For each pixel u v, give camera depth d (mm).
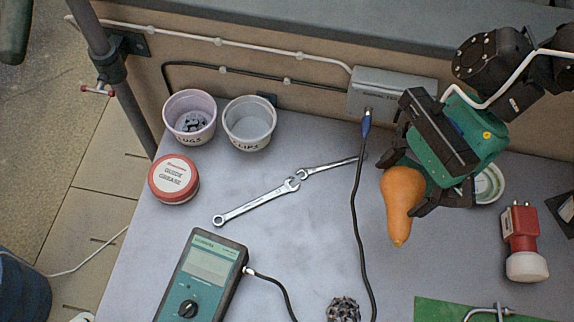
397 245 654
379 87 744
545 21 712
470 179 591
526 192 847
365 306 754
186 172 816
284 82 832
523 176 861
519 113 555
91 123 1808
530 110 775
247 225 812
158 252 789
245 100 868
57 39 1992
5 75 1905
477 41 525
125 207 1655
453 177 535
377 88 740
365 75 749
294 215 822
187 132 878
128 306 749
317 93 859
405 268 782
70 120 1813
